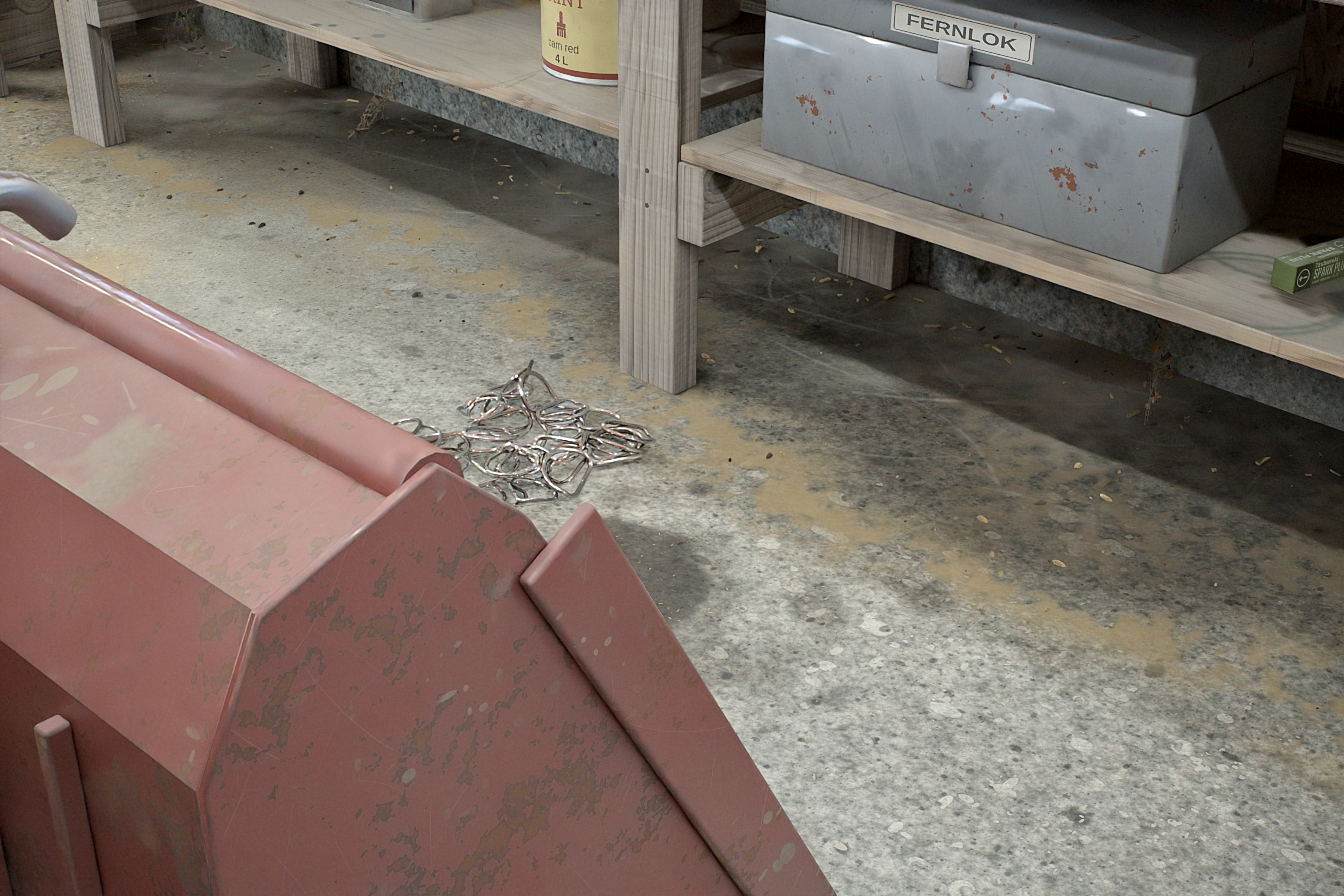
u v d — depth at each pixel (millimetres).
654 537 1783
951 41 1672
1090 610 1680
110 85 2720
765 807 934
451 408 2018
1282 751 1500
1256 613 1680
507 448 1891
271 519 682
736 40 2251
